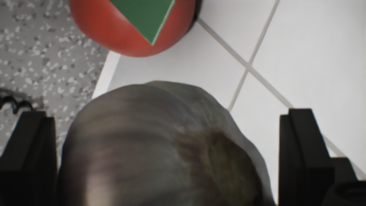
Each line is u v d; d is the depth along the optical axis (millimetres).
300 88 451
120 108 219
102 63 568
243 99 481
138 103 219
